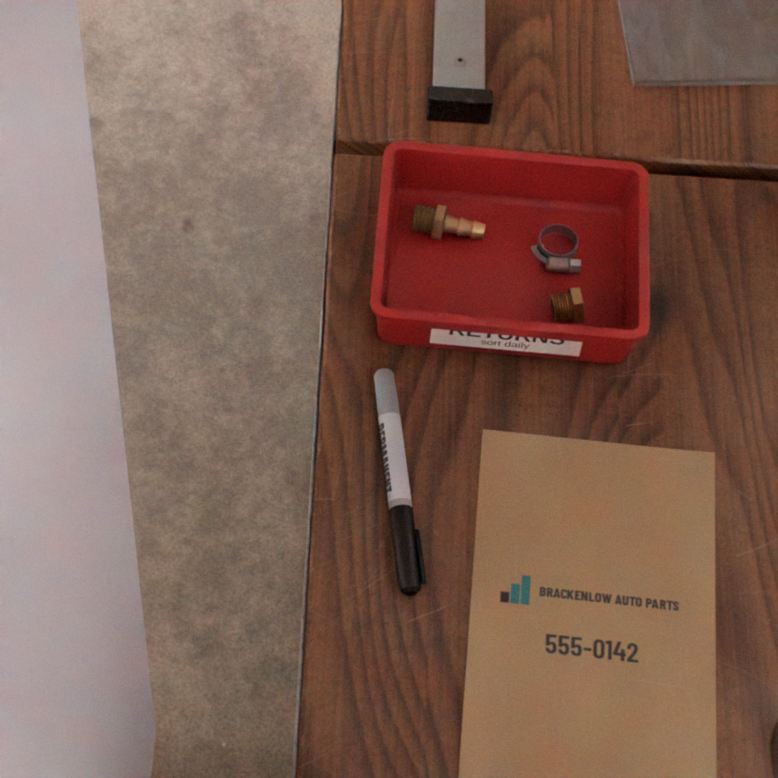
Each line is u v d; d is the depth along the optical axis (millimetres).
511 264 1140
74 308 569
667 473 1074
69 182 541
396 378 1098
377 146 1192
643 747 987
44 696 560
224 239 2245
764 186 1187
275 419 2120
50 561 554
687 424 1093
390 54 1226
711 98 1222
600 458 1077
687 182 1185
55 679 582
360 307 1122
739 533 1058
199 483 2073
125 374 2140
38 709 550
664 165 1198
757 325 1132
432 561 1038
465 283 1131
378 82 1213
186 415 2116
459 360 1107
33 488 511
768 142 1206
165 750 1912
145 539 2034
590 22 1251
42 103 483
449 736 986
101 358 645
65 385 560
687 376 1110
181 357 2156
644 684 1005
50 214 509
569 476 1069
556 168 1142
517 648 1011
